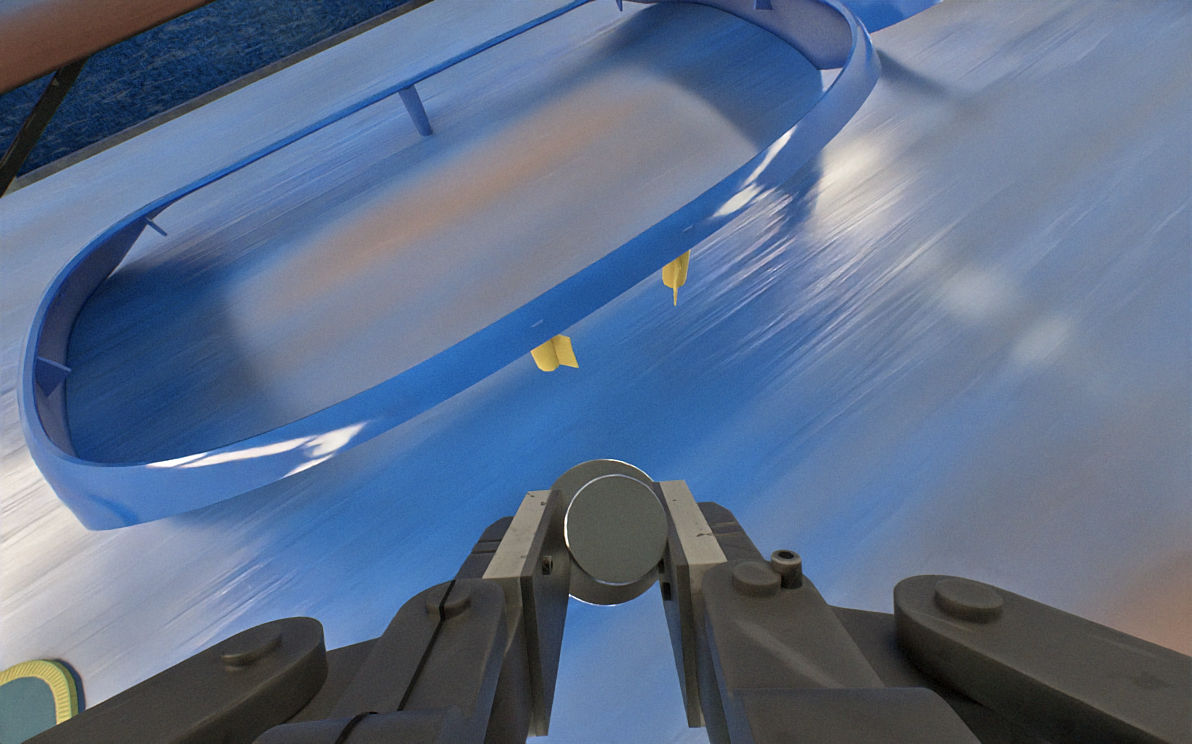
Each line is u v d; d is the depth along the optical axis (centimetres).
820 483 16.8
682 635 5.8
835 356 19.0
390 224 25.1
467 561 7.2
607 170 25.4
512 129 27.9
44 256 26.6
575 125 27.5
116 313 24.0
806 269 21.1
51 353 20.9
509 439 18.7
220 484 12.9
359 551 17.2
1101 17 27.4
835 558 15.6
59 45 51.5
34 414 15.3
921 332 19.1
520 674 5.4
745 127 25.9
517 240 23.7
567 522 6.6
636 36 31.2
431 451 18.8
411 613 5.0
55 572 17.9
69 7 49.9
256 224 26.1
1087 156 22.6
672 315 20.7
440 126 28.7
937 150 23.7
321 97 31.4
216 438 20.0
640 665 14.7
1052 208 21.4
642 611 15.4
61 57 52.4
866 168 23.6
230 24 157.4
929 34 28.2
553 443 18.4
